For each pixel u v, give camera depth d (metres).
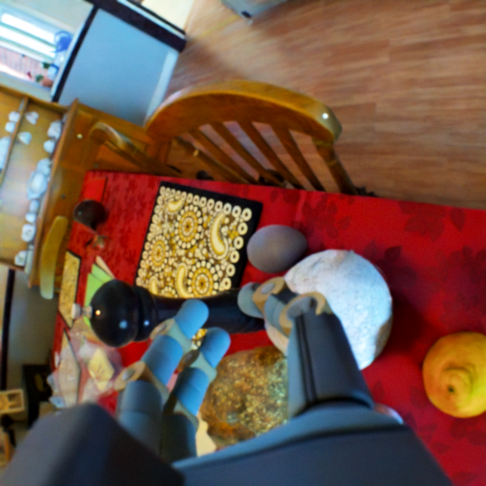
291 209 0.372
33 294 2.023
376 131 1.020
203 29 2.416
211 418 0.272
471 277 0.194
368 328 0.189
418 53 0.917
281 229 0.324
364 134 1.059
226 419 0.249
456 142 0.771
